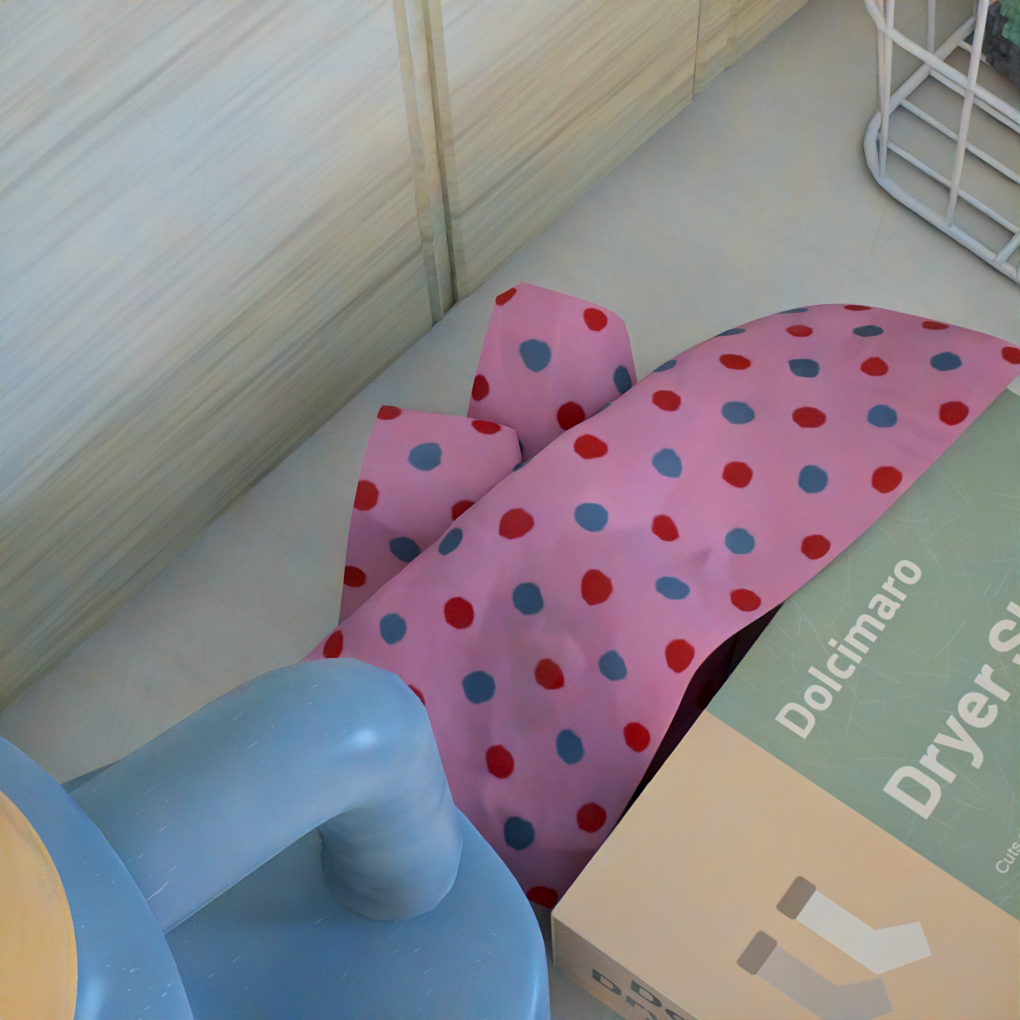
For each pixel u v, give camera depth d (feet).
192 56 1.198
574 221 1.799
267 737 0.835
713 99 1.860
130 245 1.288
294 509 1.673
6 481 1.362
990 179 1.811
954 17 1.902
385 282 1.618
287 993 1.067
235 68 1.244
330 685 0.868
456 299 1.772
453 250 1.692
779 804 1.350
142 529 1.574
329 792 0.850
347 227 1.504
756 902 1.319
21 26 1.053
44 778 0.782
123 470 1.485
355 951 1.093
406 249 1.607
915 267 1.768
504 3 1.456
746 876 1.327
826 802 1.349
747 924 1.312
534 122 1.631
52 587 1.518
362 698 0.873
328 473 1.688
